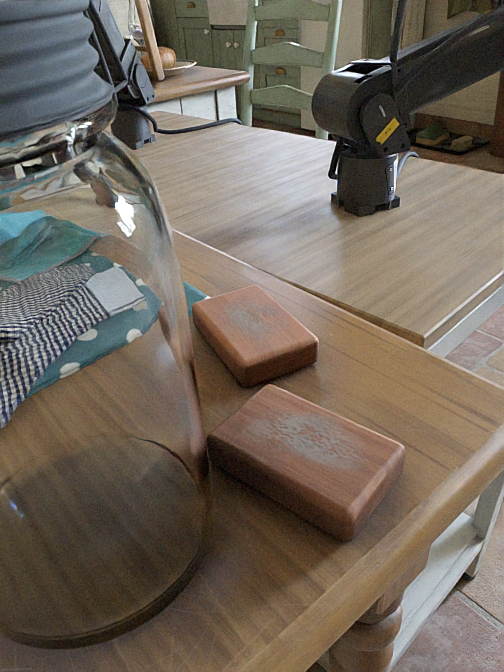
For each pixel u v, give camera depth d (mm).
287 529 206
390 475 208
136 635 175
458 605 932
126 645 172
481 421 247
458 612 922
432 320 390
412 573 319
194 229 553
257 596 184
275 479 207
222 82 1178
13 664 169
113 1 1612
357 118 491
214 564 195
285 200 606
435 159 3016
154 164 755
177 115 1013
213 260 401
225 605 182
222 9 3712
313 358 285
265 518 211
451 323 401
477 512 874
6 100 98
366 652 371
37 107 103
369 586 190
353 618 184
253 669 166
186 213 592
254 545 201
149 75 1216
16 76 98
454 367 280
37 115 103
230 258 402
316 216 563
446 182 626
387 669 390
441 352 413
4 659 170
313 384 276
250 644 171
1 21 92
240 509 215
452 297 414
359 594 187
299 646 172
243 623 177
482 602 933
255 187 648
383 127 497
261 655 168
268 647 170
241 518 211
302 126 3582
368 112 482
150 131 848
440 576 824
